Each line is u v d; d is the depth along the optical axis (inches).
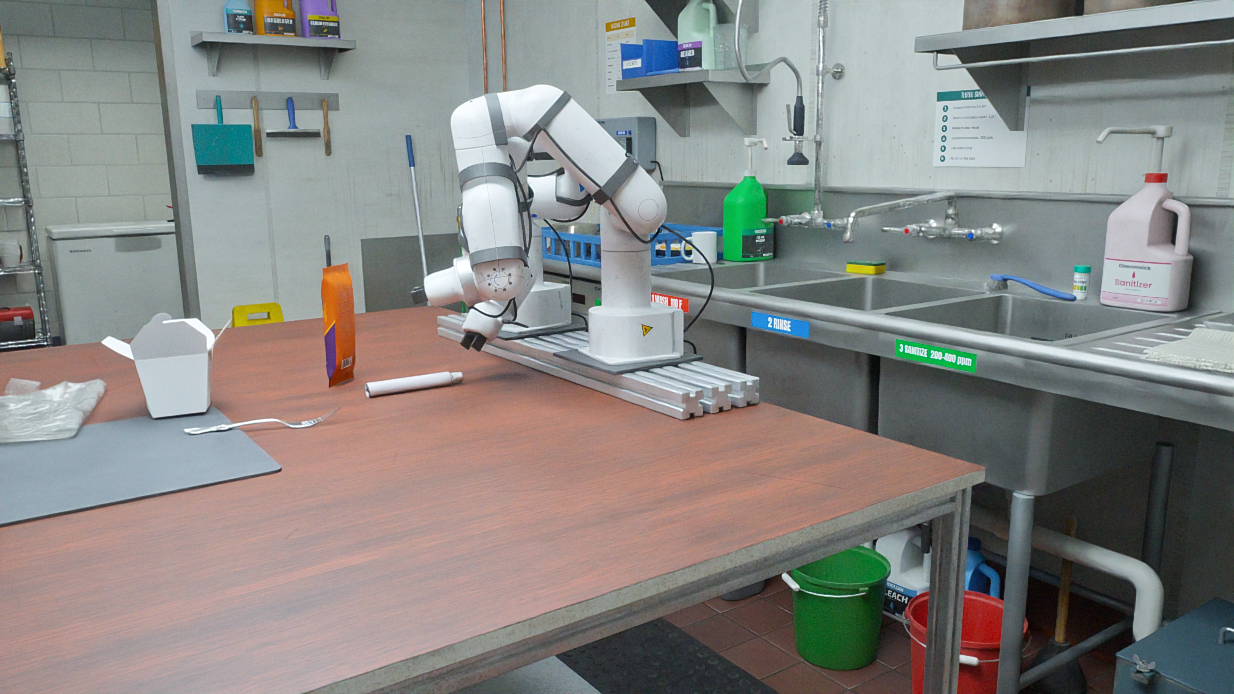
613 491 41.86
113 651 28.79
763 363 93.55
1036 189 93.90
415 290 58.75
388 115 184.59
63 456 47.15
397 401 57.52
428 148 190.31
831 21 112.68
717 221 132.66
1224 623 74.17
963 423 75.08
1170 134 78.86
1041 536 81.66
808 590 91.97
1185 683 66.00
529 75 172.39
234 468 45.04
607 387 58.40
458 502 40.76
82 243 227.88
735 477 43.46
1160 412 59.76
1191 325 74.67
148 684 26.97
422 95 187.78
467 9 189.14
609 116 153.13
